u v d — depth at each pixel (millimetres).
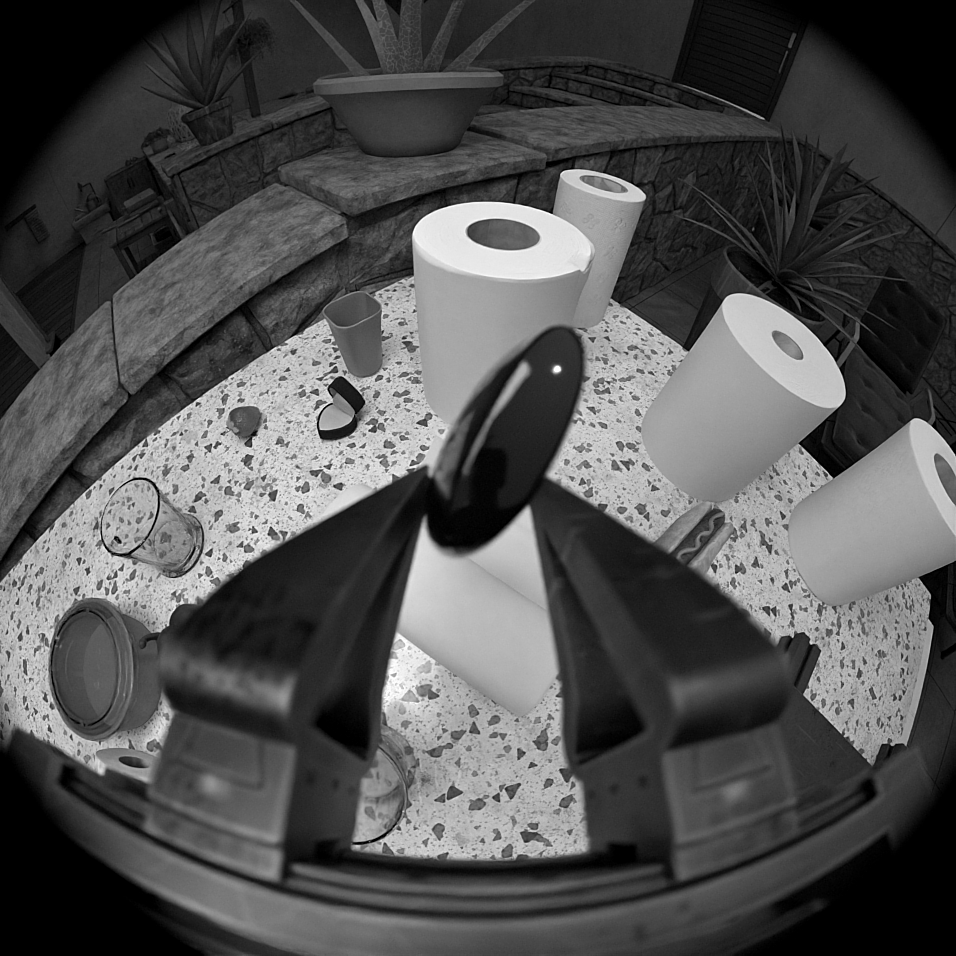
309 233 588
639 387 517
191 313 518
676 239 1885
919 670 316
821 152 1972
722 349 307
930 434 253
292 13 2198
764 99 2112
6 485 393
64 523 334
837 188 2096
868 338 1520
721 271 1113
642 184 1231
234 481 396
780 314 327
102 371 483
